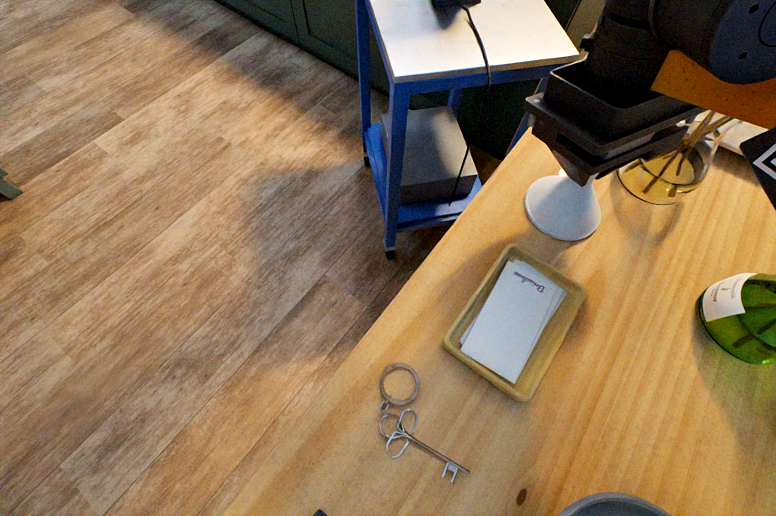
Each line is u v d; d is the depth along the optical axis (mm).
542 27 687
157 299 1208
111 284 1227
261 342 1156
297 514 230
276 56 1768
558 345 269
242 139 1527
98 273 1243
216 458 1009
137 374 1102
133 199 1380
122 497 965
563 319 287
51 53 1727
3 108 1564
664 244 326
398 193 941
